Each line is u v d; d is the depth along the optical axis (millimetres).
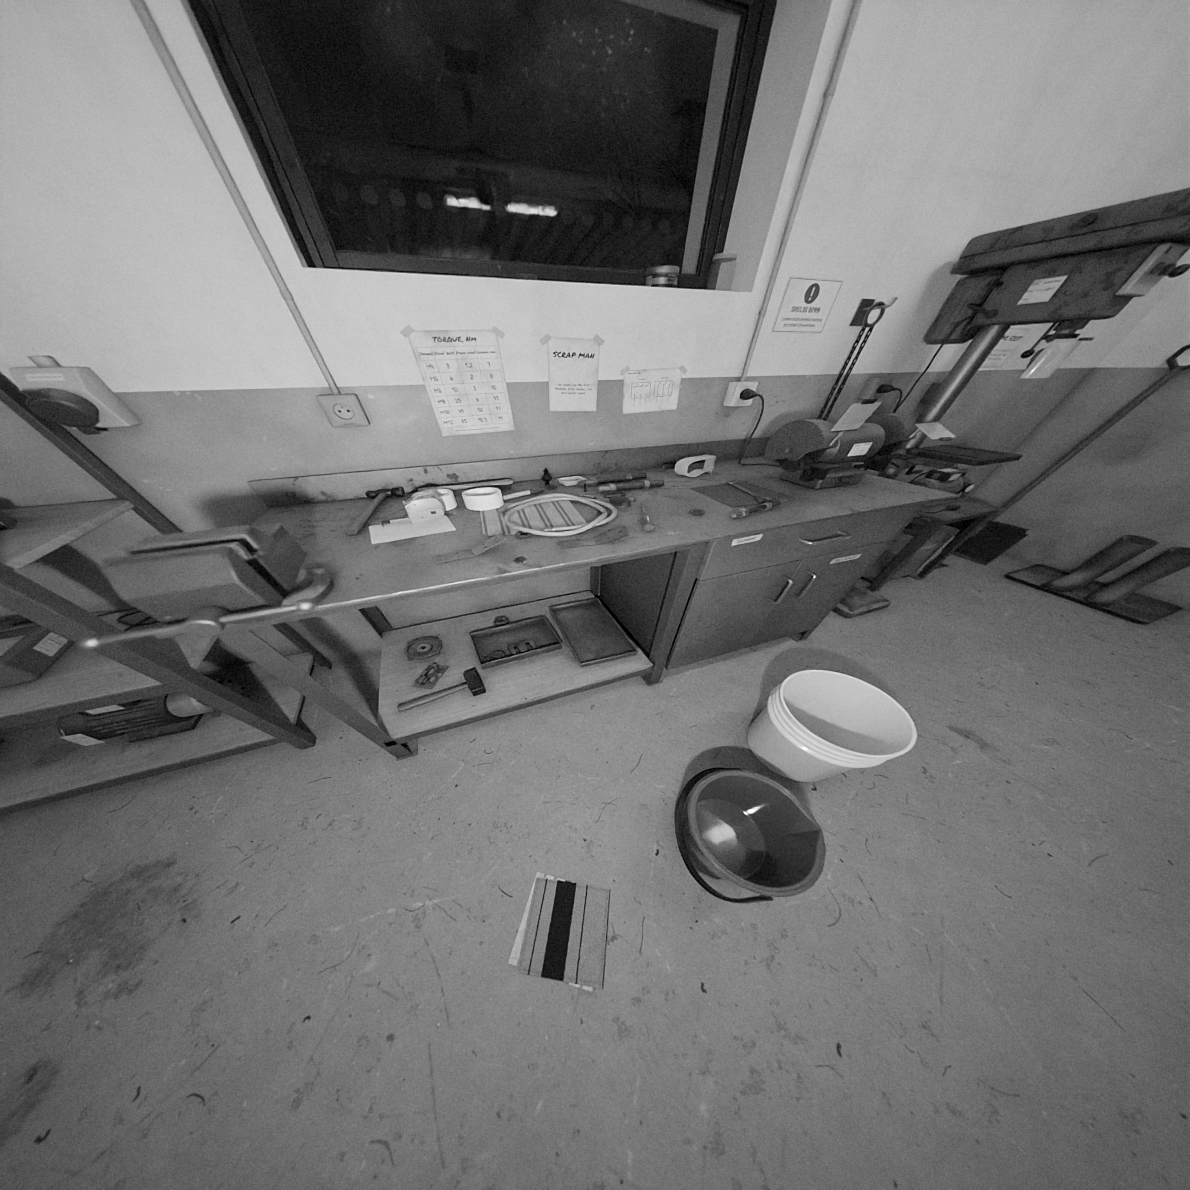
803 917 789
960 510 1613
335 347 776
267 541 496
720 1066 623
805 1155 553
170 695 1023
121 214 574
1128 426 1705
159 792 1037
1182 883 834
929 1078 611
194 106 521
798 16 700
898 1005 680
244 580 419
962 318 1101
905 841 912
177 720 1031
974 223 1032
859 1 652
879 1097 596
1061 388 1769
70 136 515
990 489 2206
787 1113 584
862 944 752
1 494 772
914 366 1353
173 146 546
